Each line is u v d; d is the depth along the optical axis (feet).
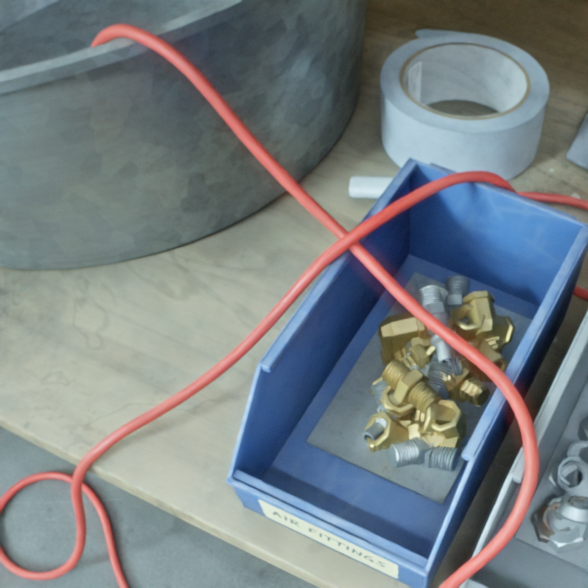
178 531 1.773
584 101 1.607
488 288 1.359
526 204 1.139
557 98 1.605
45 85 0.920
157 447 1.209
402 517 1.173
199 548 1.759
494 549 0.963
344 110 1.451
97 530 1.762
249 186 1.331
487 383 1.268
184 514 1.173
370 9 1.715
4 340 1.278
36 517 1.766
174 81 1.018
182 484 1.185
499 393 0.996
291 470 1.194
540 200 1.458
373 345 1.286
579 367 1.301
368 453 1.204
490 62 1.472
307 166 1.432
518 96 1.476
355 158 1.491
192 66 0.908
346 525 1.047
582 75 1.647
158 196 1.220
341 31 1.240
